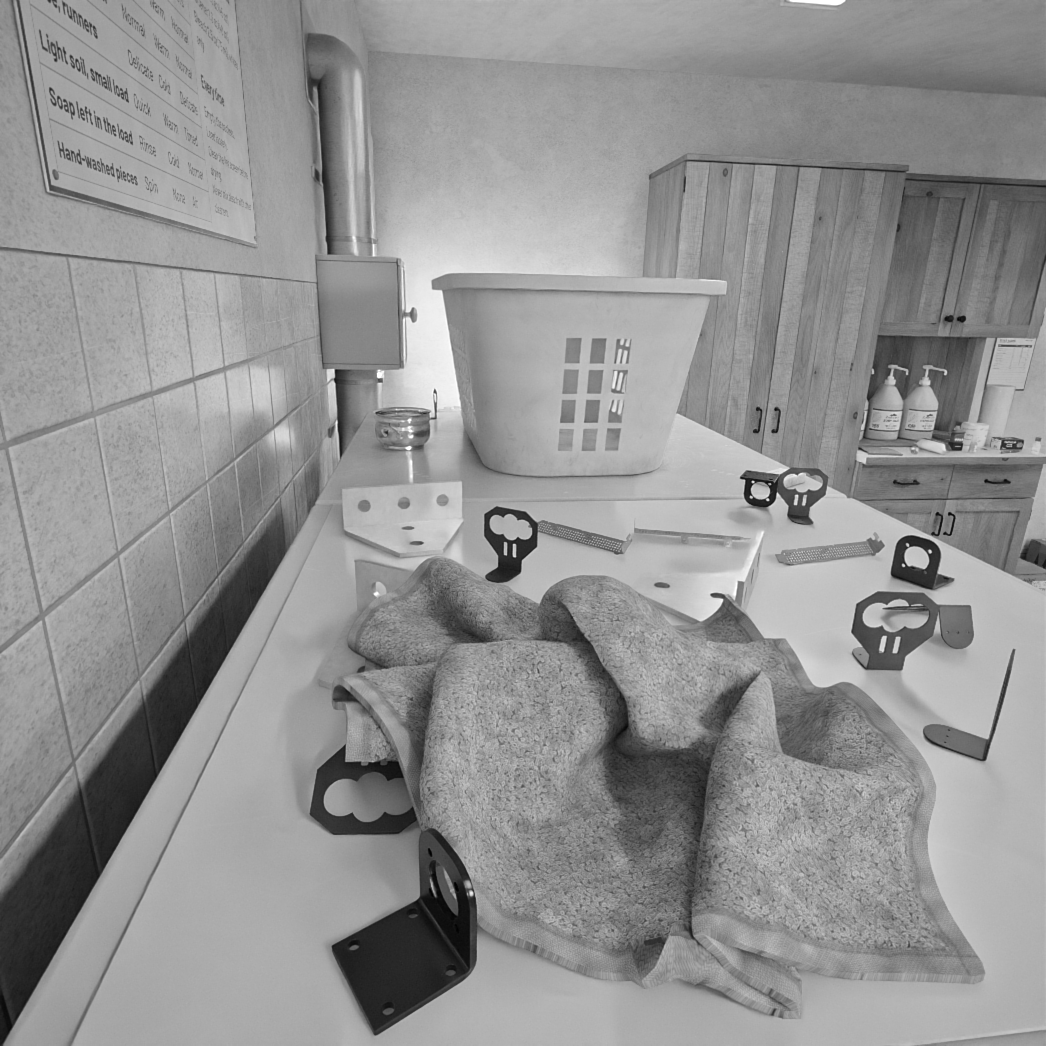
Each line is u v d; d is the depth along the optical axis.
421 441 1.124
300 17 1.336
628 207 3.052
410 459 1.062
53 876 0.444
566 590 0.388
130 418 0.566
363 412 1.624
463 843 0.276
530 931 0.261
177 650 0.660
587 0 2.237
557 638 0.391
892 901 0.283
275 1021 0.237
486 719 0.332
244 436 0.902
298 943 0.265
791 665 0.446
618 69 2.878
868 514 0.831
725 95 2.959
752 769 0.297
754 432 2.942
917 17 2.304
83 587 0.489
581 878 0.292
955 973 0.255
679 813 0.318
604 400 0.937
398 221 2.955
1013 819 0.339
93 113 0.507
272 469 1.052
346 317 1.504
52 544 0.449
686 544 0.712
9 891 0.399
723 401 2.887
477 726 0.327
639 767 0.362
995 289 3.057
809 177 2.649
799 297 2.790
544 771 0.327
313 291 1.435
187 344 0.699
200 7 0.747
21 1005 0.409
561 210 3.022
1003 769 0.376
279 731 0.393
